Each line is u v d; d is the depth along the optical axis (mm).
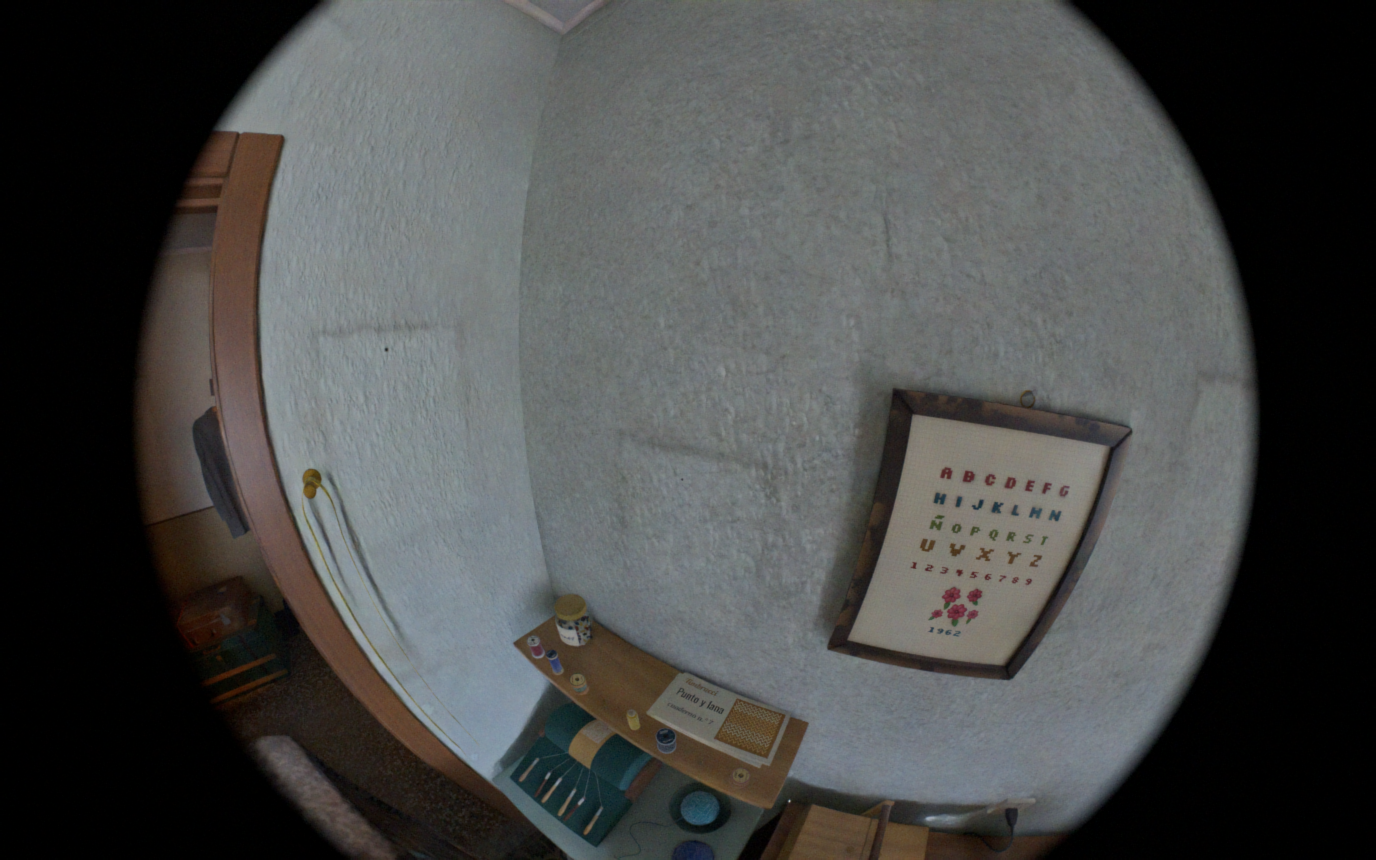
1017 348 192
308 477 233
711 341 347
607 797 409
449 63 235
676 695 421
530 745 577
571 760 489
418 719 325
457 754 377
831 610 326
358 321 290
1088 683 129
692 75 278
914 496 253
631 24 292
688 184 321
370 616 305
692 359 363
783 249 287
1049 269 157
